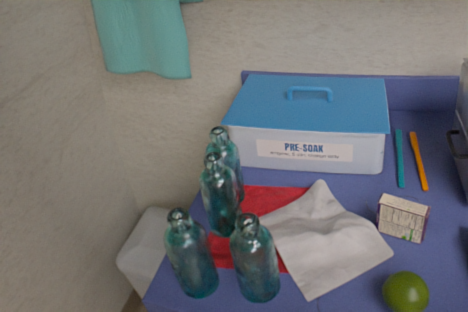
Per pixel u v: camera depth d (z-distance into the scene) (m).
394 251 0.548
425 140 0.840
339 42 0.952
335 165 0.735
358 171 0.734
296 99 0.818
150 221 1.029
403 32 0.927
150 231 0.987
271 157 0.746
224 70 1.012
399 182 0.701
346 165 0.732
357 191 0.691
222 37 0.983
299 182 0.719
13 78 0.734
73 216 0.884
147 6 0.877
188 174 1.145
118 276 1.040
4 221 0.640
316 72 0.983
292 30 0.956
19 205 0.697
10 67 0.726
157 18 0.880
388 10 0.915
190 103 1.057
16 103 0.737
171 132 1.099
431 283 0.481
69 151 0.910
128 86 1.068
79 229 0.899
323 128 0.711
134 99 1.080
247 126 0.721
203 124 1.074
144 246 0.929
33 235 0.720
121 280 1.052
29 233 0.709
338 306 0.454
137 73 1.050
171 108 1.071
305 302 0.461
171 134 1.102
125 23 0.911
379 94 0.832
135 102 1.083
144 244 0.936
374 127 0.710
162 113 1.081
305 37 0.958
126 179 1.178
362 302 0.459
